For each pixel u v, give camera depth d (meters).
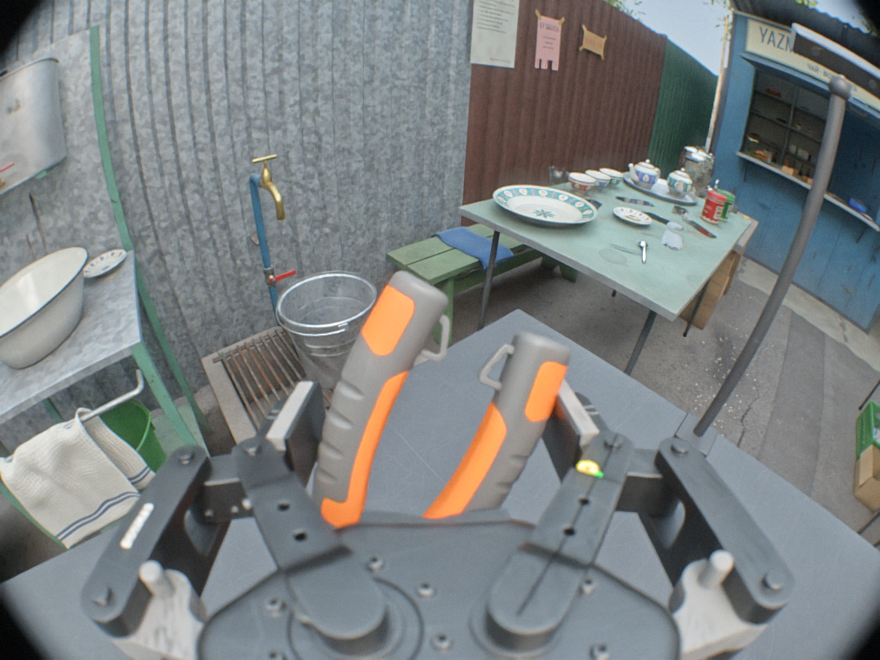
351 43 1.102
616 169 2.801
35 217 0.573
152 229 0.993
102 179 0.687
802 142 3.045
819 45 0.171
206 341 1.307
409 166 1.563
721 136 2.736
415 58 1.292
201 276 1.199
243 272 1.296
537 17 1.528
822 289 2.447
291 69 1.027
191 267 1.157
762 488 0.408
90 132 0.600
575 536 0.061
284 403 0.123
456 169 1.743
